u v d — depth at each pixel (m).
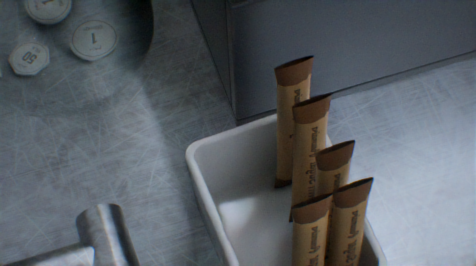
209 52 0.618
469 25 0.585
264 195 0.578
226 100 0.609
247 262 0.562
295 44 0.551
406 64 0.599
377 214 0.576
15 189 0.588
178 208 0.581
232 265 0.512
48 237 0.576
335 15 0.541
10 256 0.572
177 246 0.572
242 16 0.519
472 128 0.597
